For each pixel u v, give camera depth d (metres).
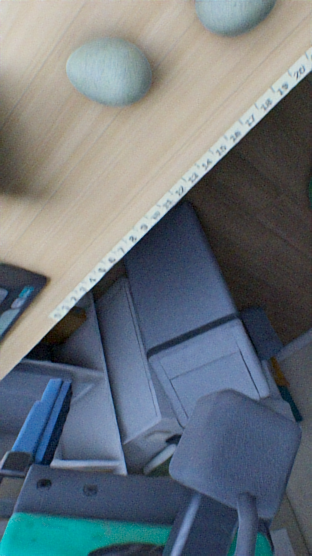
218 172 1.689
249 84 0.462
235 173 1.719
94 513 0.119
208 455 0.073
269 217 1.997
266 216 1.985
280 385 2.928
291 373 3.152
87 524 0.114
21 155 0.449
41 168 0.469
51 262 0.590
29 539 0.106
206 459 0.072
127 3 0.363
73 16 0.359
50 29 0.362
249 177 1.758
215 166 1.660
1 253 0.549
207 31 0.403
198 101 0.461
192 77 0.437
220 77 0.446
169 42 0.401
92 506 0.121
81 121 0.440
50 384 0.191
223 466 0.073
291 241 2.199
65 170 0.481
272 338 2.462
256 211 1.937
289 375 3.159
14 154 0.446
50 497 0.121
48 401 0.177
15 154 0.446
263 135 1.607
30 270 0.590
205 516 0.080
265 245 2.161
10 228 0.522
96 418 1.706
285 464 0.076
